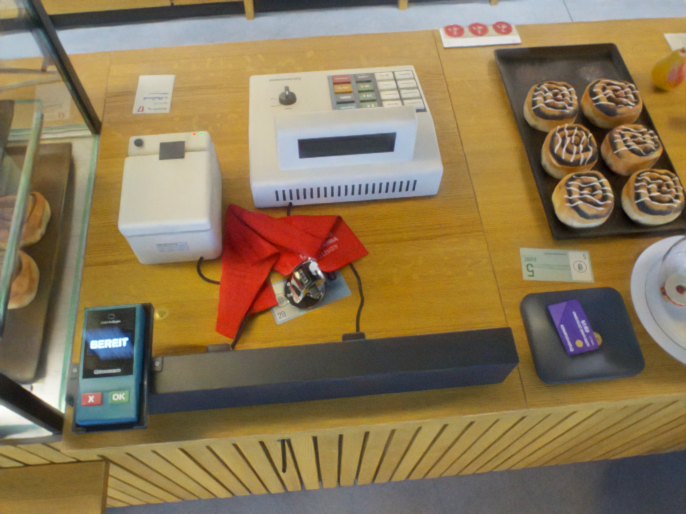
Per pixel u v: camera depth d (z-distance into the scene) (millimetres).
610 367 901
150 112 1174
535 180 1066
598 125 1141
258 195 1014
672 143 1133
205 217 902
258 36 2610
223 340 939
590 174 1030
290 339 940
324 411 884
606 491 1684
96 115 1134
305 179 993
